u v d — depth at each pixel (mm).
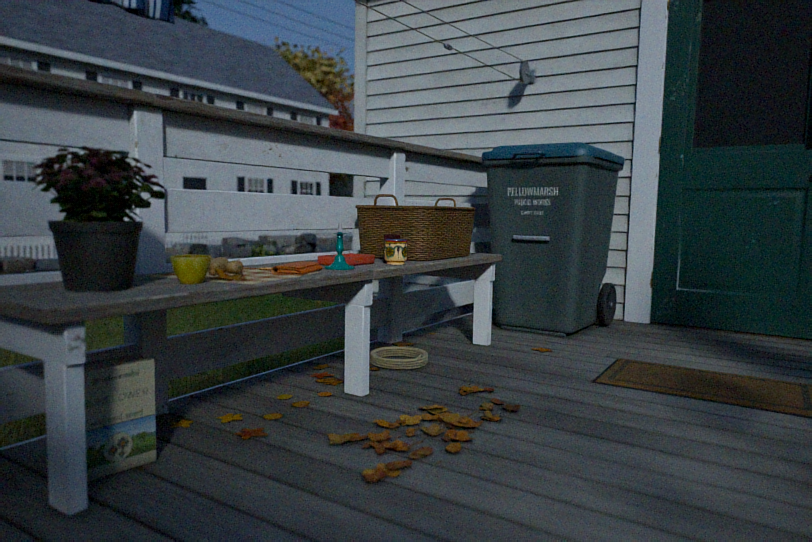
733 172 3296
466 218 2654
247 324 2175
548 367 2521
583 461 1570
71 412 1234
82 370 1247
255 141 2147
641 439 1733
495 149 3222
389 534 1198
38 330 1260
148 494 1349
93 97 1647
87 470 1396
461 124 4177
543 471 1503
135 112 1729
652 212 3521
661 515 1296
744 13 3259
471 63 4099
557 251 3083
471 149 4153
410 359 2433
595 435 1755
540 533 1212
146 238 1783
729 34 3303
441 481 1437
